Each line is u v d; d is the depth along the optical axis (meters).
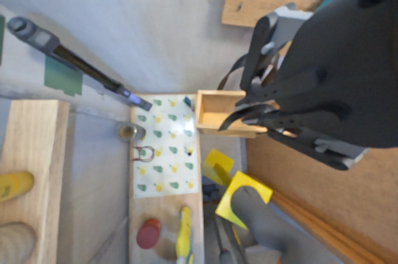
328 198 0.507
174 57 0.273
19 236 0.118
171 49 0.247
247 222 0.429
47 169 0.142
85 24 0.180
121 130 0.366
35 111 0.149
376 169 0.363
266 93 0.072
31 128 0.146
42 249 0.131
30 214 0.133
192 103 0.369
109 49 0.236
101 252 0.283
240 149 1.360
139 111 0.465
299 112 0.060
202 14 0.175
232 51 0.260
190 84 0.425
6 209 0.131
